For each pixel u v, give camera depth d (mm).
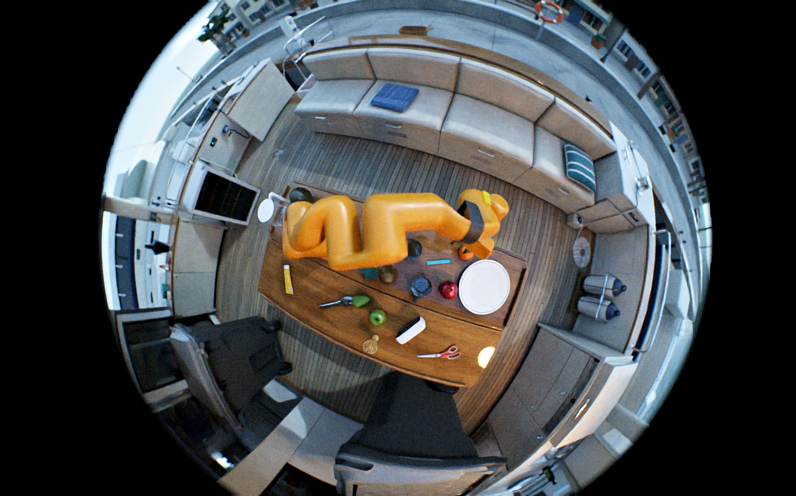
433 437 604
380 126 1352
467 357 731
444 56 836
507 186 1501
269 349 1337
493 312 741
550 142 1040
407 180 1586
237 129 1579
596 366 498
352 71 1152
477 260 772
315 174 1683
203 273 1423
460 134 1119
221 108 1130
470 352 732
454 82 1054
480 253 596
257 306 1609
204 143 1152
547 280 1378
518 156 1061
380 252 321
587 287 1158
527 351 1320
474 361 725
